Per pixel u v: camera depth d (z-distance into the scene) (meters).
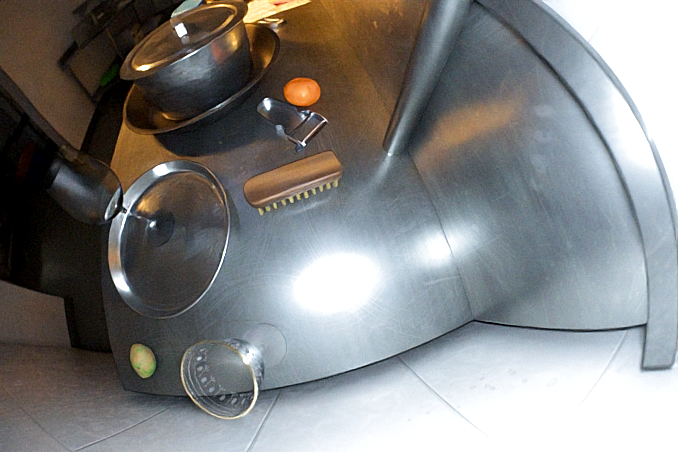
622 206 0.080
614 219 0.089
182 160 0.333
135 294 0.273
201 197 0.339
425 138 0.326
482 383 0.161
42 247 0.830
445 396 0.167
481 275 0.269
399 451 0.110
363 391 0.234
